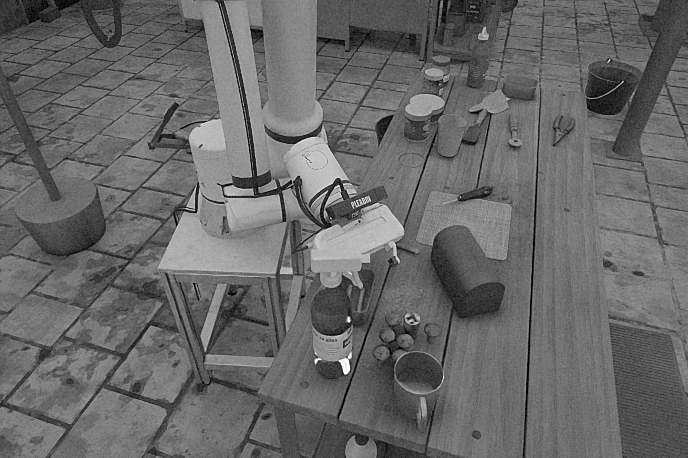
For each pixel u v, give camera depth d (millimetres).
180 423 1608
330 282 751
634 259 2166
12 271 2116
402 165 1404
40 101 3272
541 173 1374
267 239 1415
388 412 847
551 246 1155
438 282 1070
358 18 3699
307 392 876
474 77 1740
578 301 1031
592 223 1216
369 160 2747
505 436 816
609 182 2590
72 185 2220
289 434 975
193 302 1987
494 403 860
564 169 1389
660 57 2413
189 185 2575
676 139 2909
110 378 1733
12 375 1741
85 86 3441
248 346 1830
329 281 749
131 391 1694
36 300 1996
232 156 1054
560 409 851
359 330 976
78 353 1808
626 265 2139
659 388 1696
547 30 4226
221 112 1021
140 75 3567
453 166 1400
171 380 1725
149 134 2957
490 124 1576
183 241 1409
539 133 1536
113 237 2277
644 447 1544
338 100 3280
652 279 2081
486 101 1668
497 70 3626
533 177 1360
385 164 1408
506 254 1132
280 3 1000
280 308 1411
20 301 1995
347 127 3020
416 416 818
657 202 2466
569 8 4649
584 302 1029
